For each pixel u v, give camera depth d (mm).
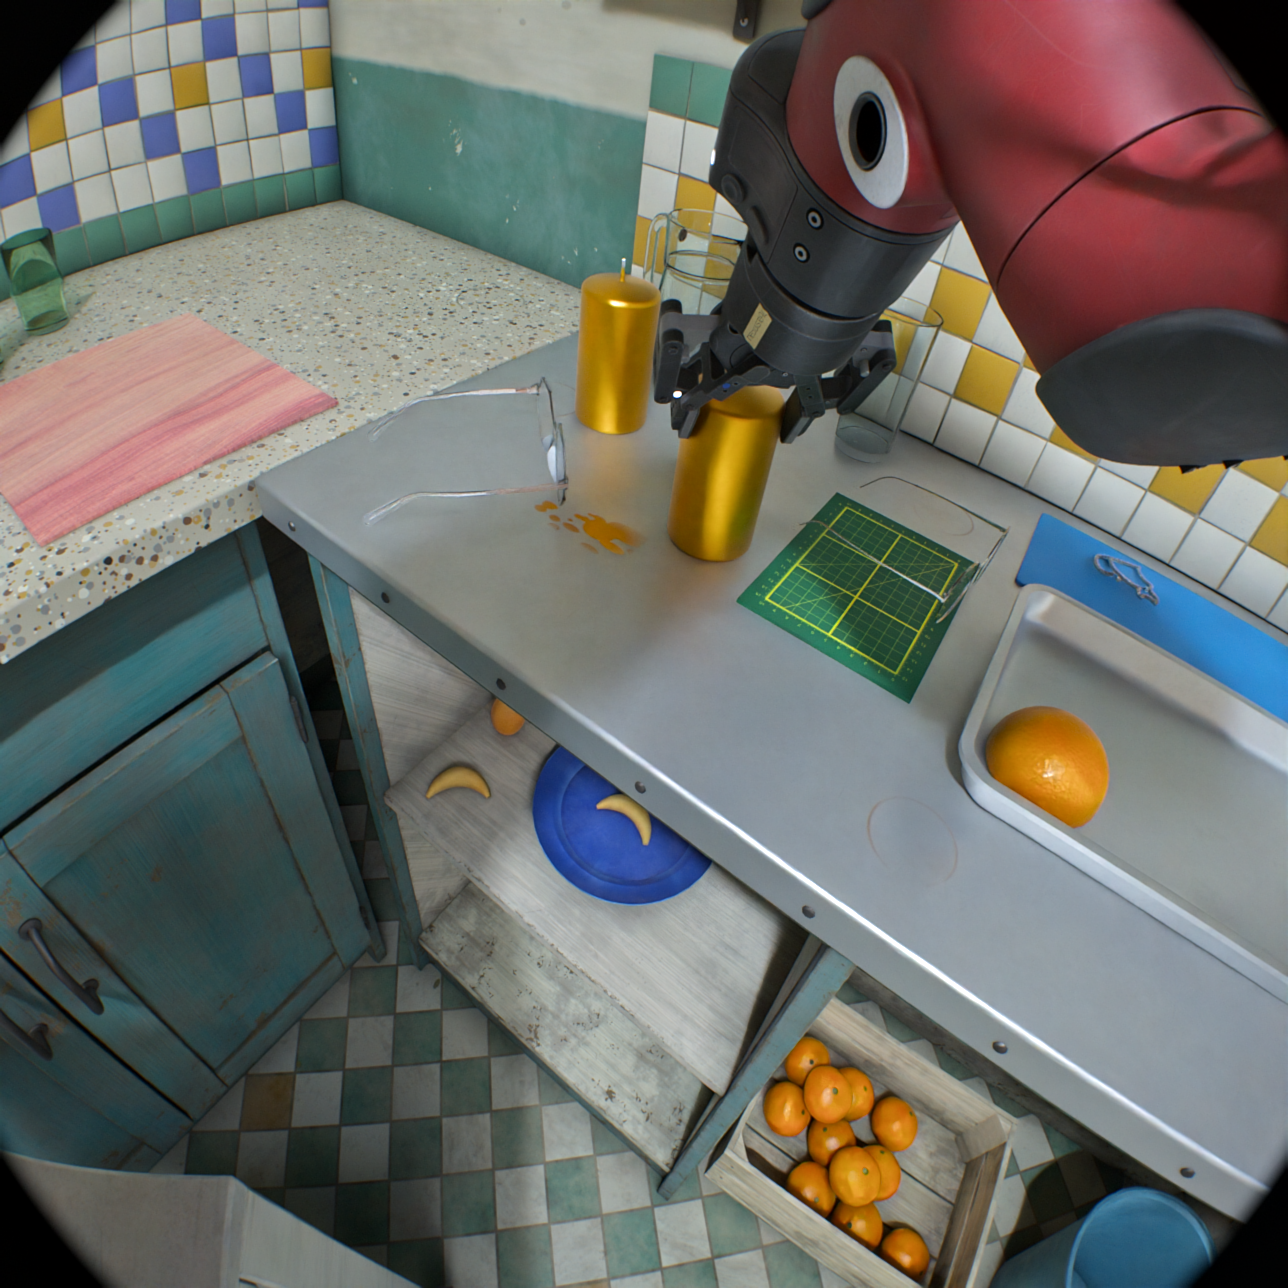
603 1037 990
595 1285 861
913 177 189
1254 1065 298
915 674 454
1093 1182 997
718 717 411
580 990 1031
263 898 780
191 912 687
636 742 391
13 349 618
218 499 496
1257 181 104
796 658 454
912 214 235
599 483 563
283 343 668
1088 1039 304
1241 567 563
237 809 686
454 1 752
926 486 632
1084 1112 303
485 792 820
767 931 755
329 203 1008
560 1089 1028
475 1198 913
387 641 696
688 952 728
